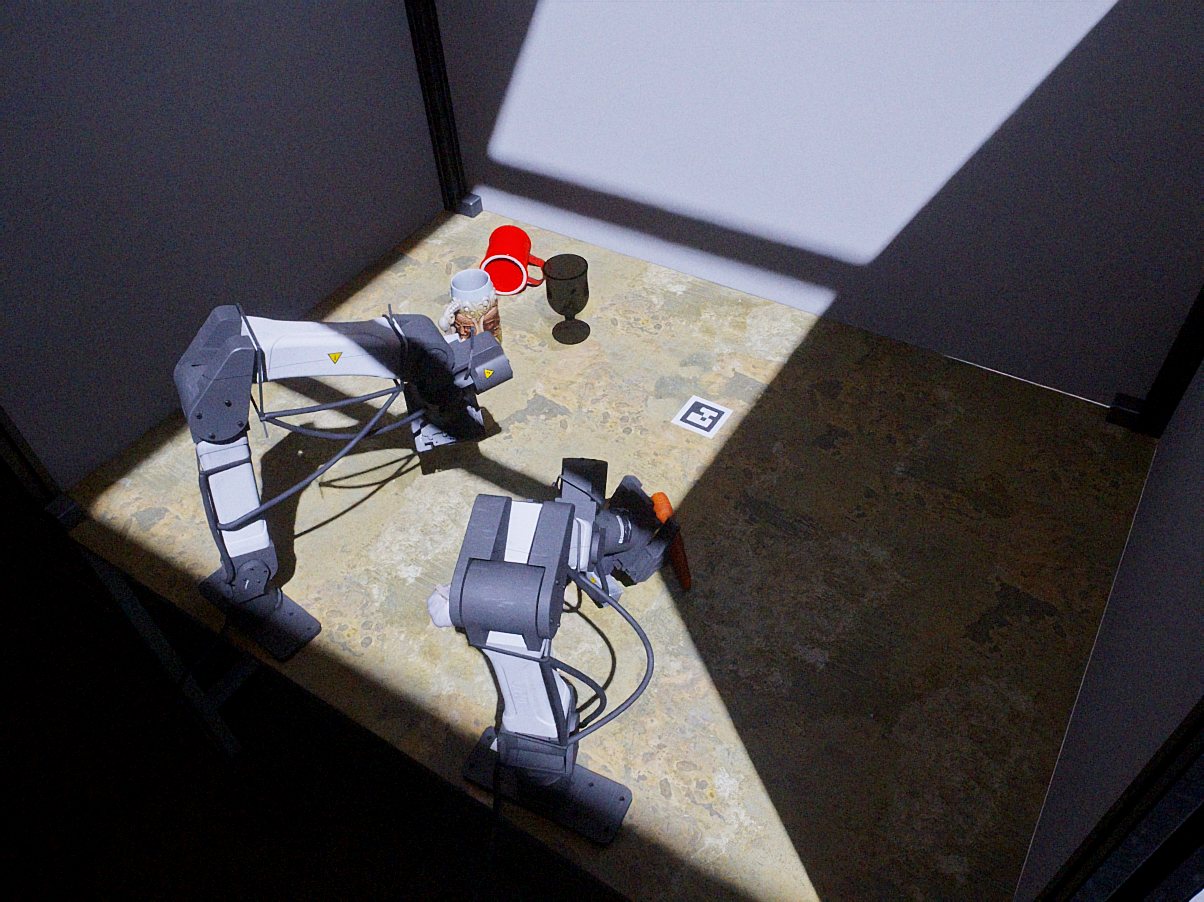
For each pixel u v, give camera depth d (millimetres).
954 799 1055
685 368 1603
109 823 1942
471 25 1700
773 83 1446
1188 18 1102
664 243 1779
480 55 1733
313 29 1553
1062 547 1294
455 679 1197
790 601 1255
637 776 1093
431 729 1150
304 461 1491
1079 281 1379
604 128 1682
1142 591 989
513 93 1748
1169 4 1104
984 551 1296
